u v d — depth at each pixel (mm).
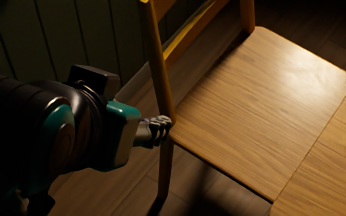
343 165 1262
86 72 548
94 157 536
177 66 2312
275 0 2455
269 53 1767
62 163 451
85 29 1794
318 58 1756
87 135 497
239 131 1648
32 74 1695
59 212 2042
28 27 1578
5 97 427
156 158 2131
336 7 2433
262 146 1625
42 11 1591
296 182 1247
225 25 2400
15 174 420
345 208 1217
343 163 1265
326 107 1678
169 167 1869
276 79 1724
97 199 2062
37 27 1608
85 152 517
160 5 1390
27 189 428
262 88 1711
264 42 1786
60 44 1730
